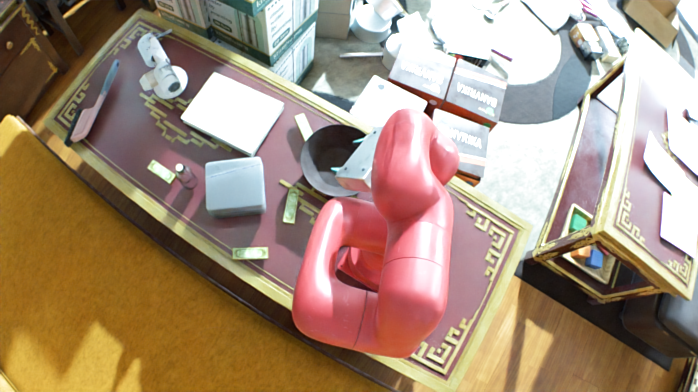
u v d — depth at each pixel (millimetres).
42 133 1493
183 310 976
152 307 964
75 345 891
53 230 973
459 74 1289
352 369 1060
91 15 1713
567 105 1871
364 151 676
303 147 917
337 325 476
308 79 1713
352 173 648
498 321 1520
